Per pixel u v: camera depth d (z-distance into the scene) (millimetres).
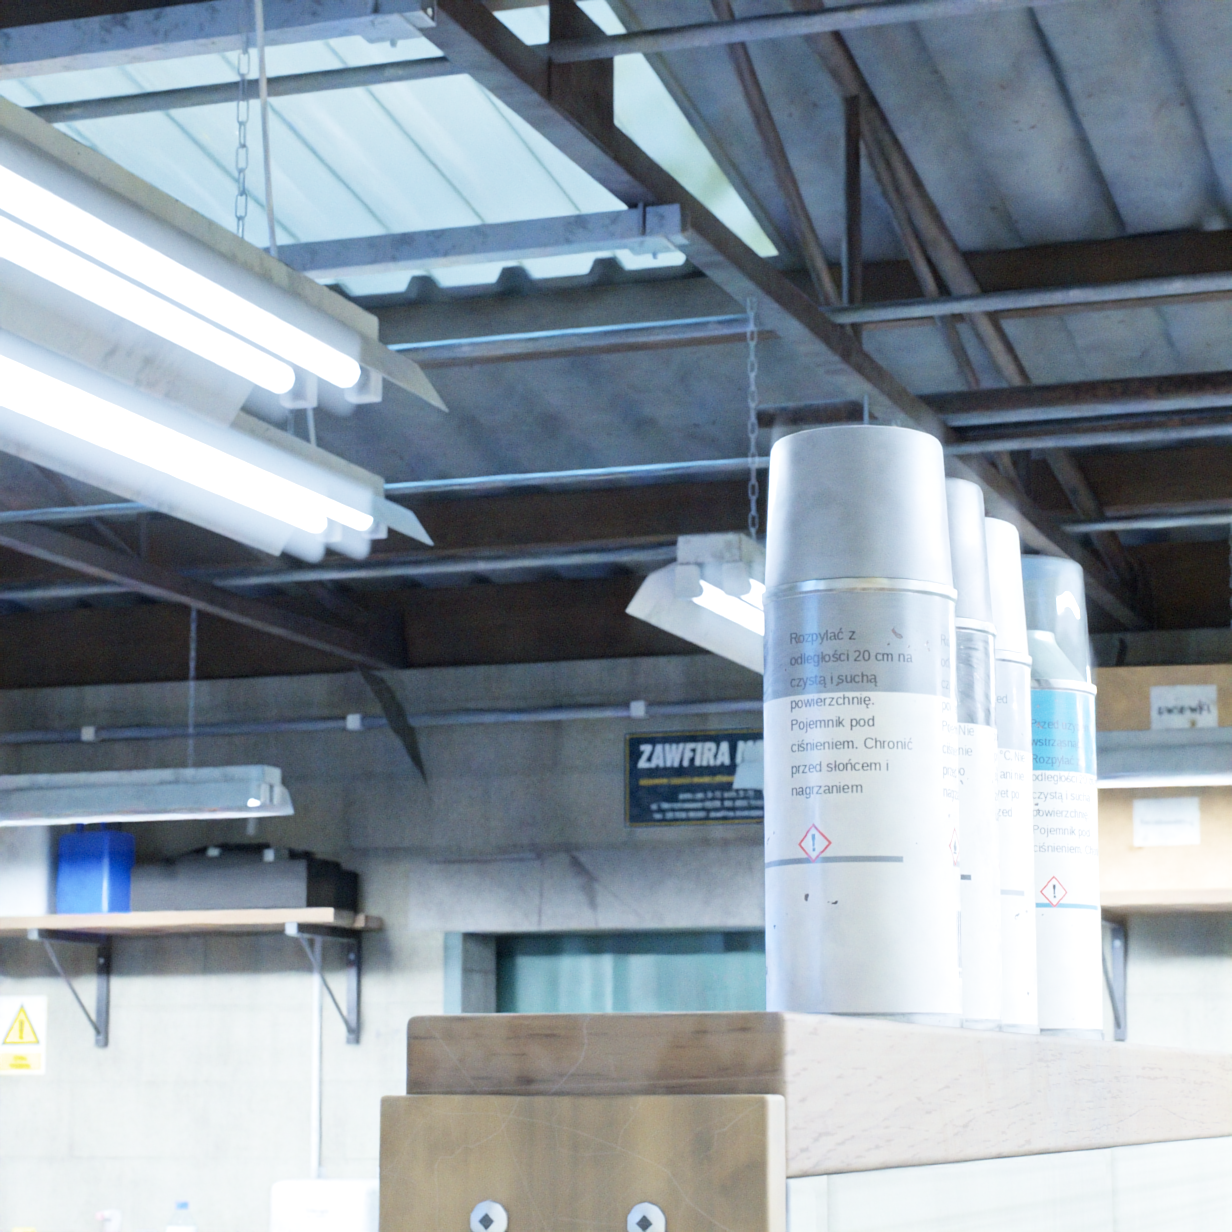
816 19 3339
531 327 6110
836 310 4609
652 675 7776
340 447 7063
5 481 7413
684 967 7944
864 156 5539
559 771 7824
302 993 7971
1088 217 5714
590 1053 735
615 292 6060
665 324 4701
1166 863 6874
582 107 3537
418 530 4087
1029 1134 981
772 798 969
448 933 7854
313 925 7661
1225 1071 1409
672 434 6871
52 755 8331
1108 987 7107
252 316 2626
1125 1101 1152
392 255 3933
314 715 8082
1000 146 5407
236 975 8043
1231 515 6218
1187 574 7382
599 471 4998
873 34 5043
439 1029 749
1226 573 7350
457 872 7870
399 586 8078
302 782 8065
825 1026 754
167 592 6785
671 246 3835
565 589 7924
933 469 981
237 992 8035
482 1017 747
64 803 6926
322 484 3810
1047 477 6857
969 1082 902
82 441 3625
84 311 2626
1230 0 4869
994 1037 939
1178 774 6291
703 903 7634
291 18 3067
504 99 3422
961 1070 893
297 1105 7930
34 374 3254
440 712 7959
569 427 6944
